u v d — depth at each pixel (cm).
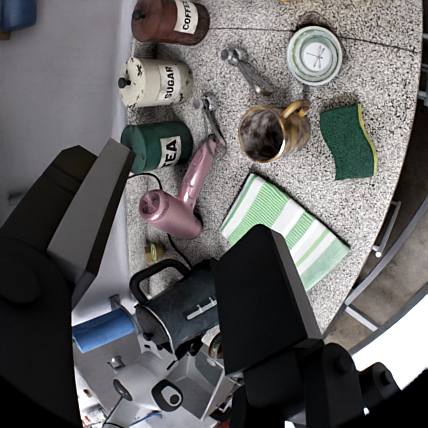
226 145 57.6
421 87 91.6
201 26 53.8
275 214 50.2
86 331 66.8
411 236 102.3
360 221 39.6
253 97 51.1
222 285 6.9
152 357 52.3
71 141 61.9
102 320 72.7
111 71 63.9
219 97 56.9
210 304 54.8
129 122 70.1
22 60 46.9
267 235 6.6
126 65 56.0
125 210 79.0
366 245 39.0
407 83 31.2
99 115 65.4
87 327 68.3
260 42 47.8
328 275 44.6
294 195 48.2
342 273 42.5
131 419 42.2
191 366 133.0
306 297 5.1
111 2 56.9
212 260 60.0
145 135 56.1
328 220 43.9
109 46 61.1
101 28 57.9
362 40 35.1
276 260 5.8
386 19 31.0
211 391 125.1
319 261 44.5
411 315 29.9
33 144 54.8
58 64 53.6
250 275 6.3
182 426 133.0
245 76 45.9
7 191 52.1
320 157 43.6
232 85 54.0
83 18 53.7
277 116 37.5
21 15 36.6
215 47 55.3
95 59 59.8
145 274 59.5
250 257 6.7
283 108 41.3
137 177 77.2
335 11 36.6
